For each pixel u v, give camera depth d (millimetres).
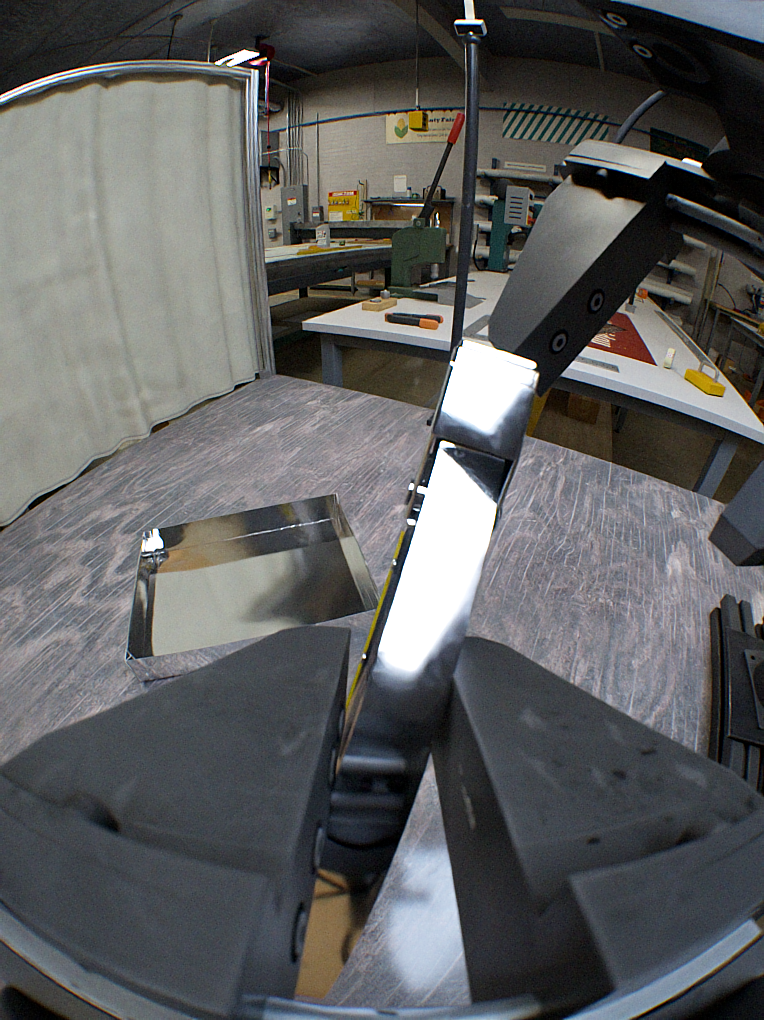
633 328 1252
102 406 603
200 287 676
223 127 531
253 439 672
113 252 510
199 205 585
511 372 85
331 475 586
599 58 2155
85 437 602
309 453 635
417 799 257
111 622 372
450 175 4745
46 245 397
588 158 88
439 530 78
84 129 323
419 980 142
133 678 325
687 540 477
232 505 531
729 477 2046
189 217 585
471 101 373
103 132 363
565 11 1305
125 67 269
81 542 465
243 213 695
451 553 77
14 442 480
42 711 280
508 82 3415
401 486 566
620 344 1010
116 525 494
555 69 2948
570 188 98
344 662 76
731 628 306
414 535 79
